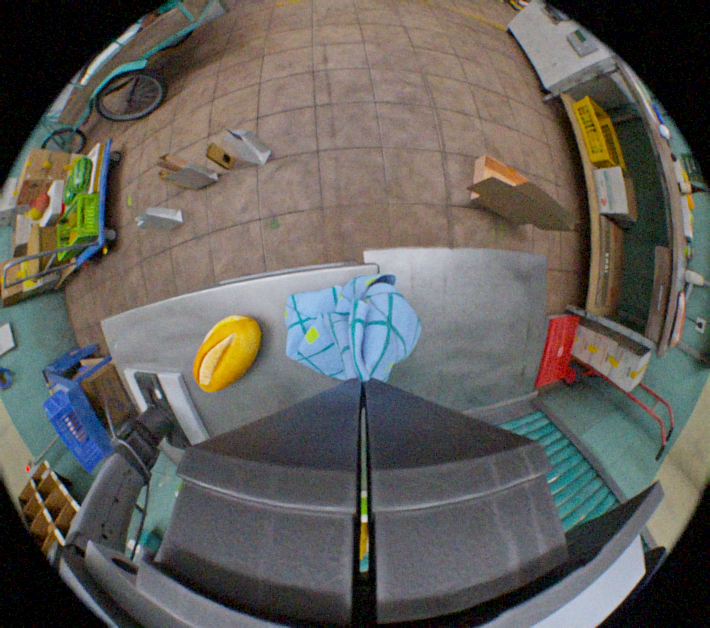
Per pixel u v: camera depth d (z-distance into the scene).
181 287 0.944
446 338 1.059
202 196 0.783
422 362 1.088
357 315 0.123
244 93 0.562
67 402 0.350
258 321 0.260
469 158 0.766
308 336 0.241
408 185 0.834
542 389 1.318
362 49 0.472
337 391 0.074
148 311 0.243
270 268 0.950
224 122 0.628
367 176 0.814
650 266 0.463
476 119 0.664
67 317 0.850
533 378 1.157
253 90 0.562
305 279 0.245
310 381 0.294
